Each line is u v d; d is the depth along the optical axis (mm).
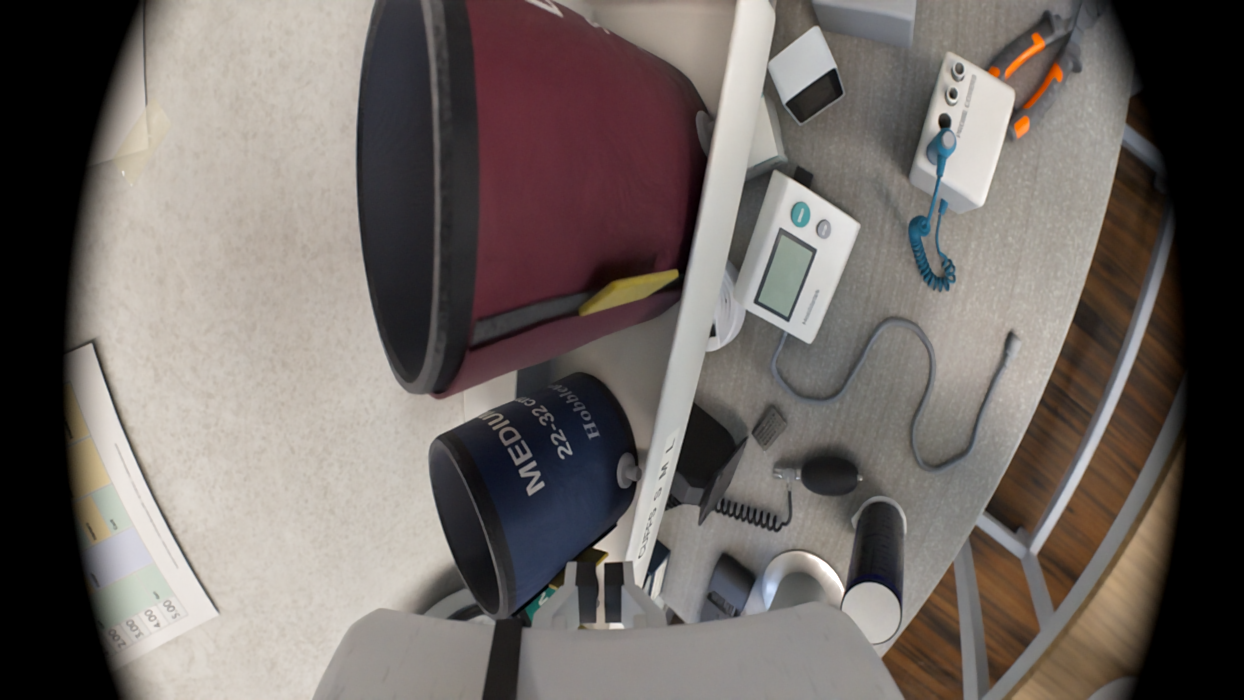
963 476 334
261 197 152
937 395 347
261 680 219
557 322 131
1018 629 801
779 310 411
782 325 418
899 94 309
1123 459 506
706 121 169
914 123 306
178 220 111
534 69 92
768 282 401
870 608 311
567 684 98
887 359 384
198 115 104
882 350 387
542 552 207
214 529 168
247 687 205
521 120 90
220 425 163
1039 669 276
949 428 341
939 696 1042
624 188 127
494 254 95
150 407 116
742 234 483
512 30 87
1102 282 521
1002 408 292
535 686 96
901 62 297
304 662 261
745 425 540
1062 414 667
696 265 171
